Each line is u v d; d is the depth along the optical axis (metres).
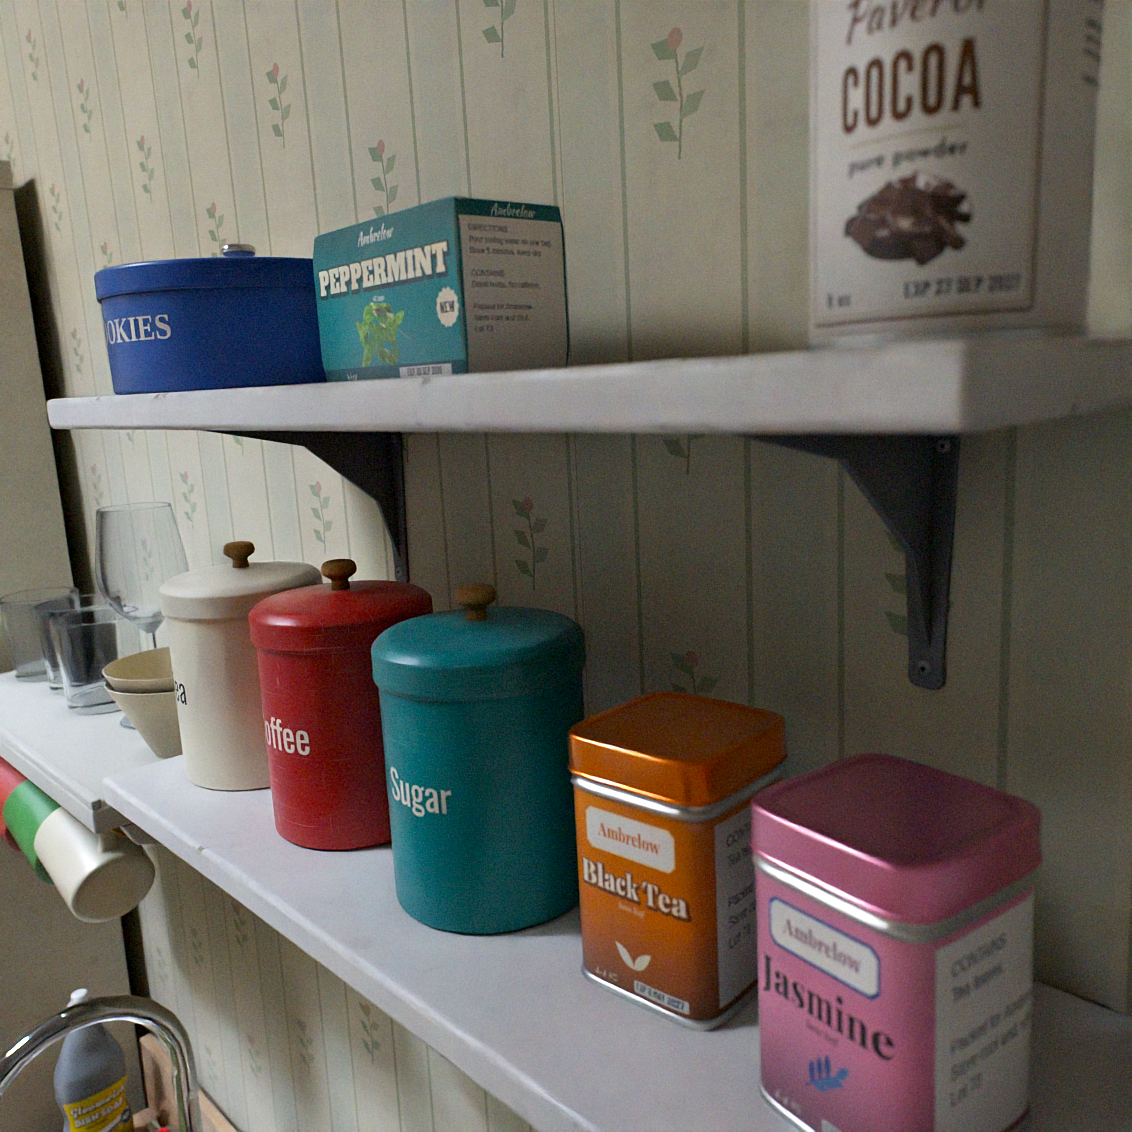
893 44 0.265
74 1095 1.202
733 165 0.486
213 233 0.889
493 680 0.465
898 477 0.415
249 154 0.821
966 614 0.437
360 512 0.788
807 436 0.366
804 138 0.456
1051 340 0.247
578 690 0.506
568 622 0.516
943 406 0.222
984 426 0.226
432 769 0.479
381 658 0.486
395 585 0.626
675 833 0.401
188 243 0.929
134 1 0.924
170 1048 1.018
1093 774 0.409
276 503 0.888
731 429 0.267
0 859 1.241
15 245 1.185
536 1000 0.438
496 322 0.456
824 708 0.499
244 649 0.668
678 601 0.558
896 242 0.273
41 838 0.955
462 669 0.463
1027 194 0.264
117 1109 1.241
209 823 0.638
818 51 0.289
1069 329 0.276
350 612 0.568
